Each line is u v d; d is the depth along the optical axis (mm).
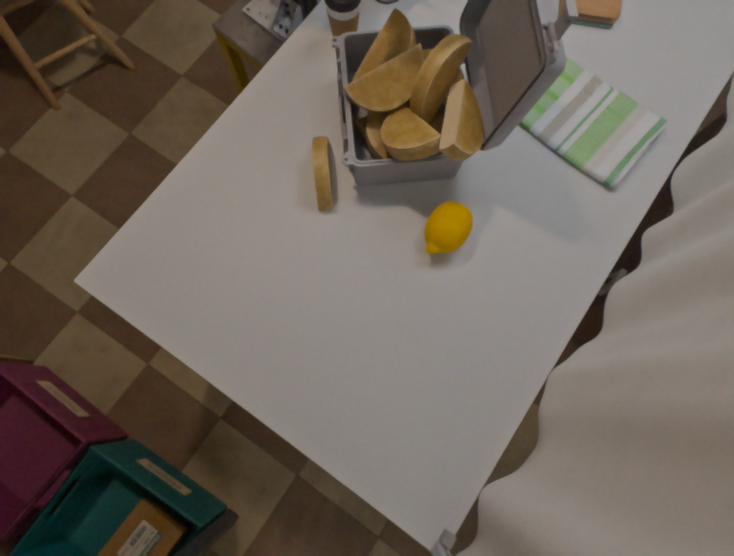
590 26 936
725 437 366
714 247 570
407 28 777
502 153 867
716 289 538
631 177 856
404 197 845
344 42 821
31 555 1225
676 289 610
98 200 1670
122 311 791
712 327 482
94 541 1368
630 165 832
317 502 1426
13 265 1610
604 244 824
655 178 855
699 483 379
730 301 501
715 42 926
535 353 776
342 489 1436
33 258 1616
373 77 755
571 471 584
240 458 1457
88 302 1579
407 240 824
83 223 1648
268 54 1268
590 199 845
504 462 1456
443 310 793
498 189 849
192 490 1363
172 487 1291
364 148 863
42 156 1712
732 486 348
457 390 760
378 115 812
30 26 1848
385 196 845
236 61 1413
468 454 736
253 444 1467
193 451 1462
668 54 920
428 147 706
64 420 1269
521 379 765
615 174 827
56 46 1827
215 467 1450
